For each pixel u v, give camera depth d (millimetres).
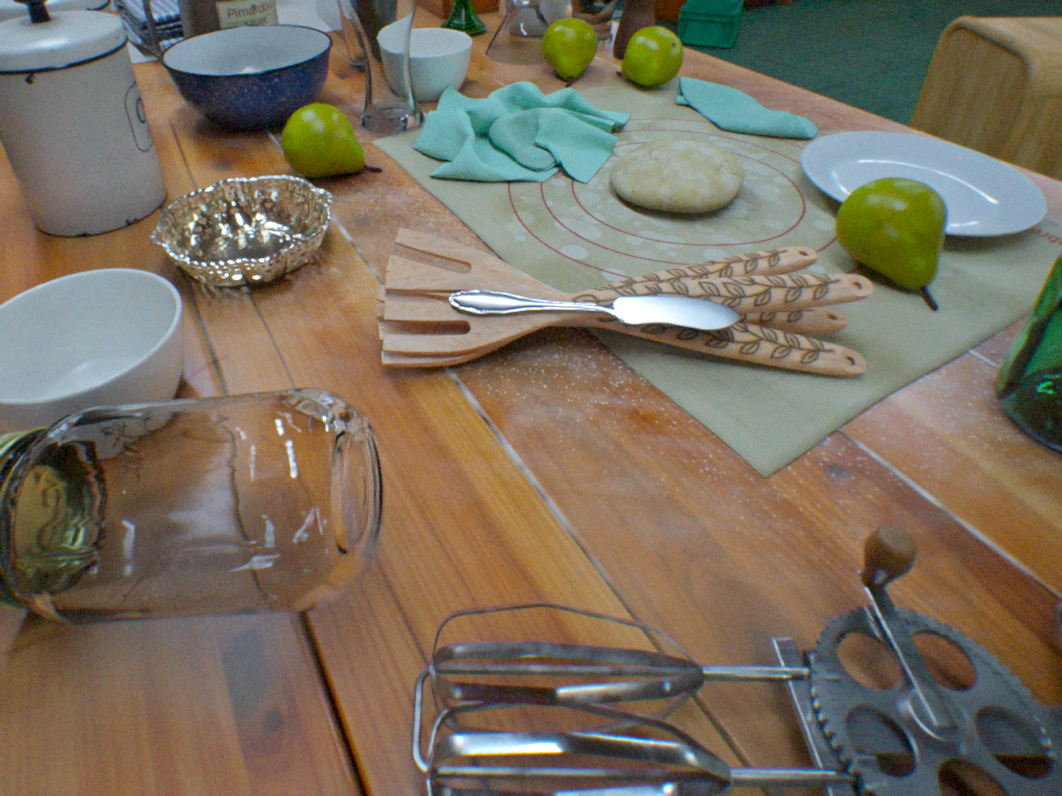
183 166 700
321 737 269
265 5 890
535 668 265
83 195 570
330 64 959
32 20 542
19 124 535
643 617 305
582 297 437
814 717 252
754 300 423
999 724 252
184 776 260
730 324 414
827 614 304
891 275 490
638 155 618
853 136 662
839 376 424
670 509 350
